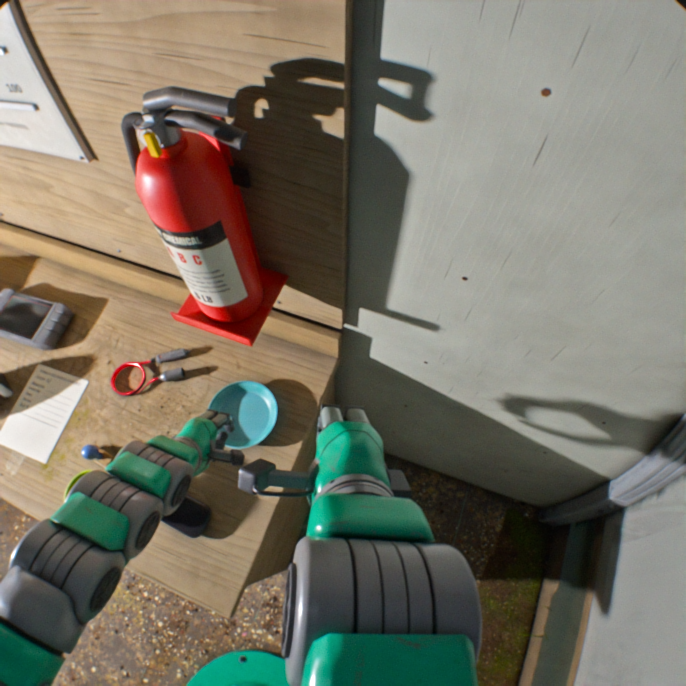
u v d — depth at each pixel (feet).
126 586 4.886
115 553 1.271
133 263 3.255
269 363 3.068
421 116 1.380
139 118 1.270
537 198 1.491
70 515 1.283
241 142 1.319
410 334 2.680
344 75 1.278
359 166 1.667
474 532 5.221
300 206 1.903
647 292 1.658
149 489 1.499
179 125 1.323
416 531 0.727
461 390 3.128
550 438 3.305
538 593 4.889
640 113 1.089
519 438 3.536
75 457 2.747
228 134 1.301
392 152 1.552
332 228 1.957
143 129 1.237
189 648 4.602
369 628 0.550
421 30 1.131
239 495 2.661
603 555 3.719
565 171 1.354
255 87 1.425
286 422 2.874
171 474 1.611
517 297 2.007
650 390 2.239
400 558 0.641
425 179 1.607
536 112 1.220
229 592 2.411
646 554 2.869
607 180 1.318
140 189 1.511
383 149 1.555
